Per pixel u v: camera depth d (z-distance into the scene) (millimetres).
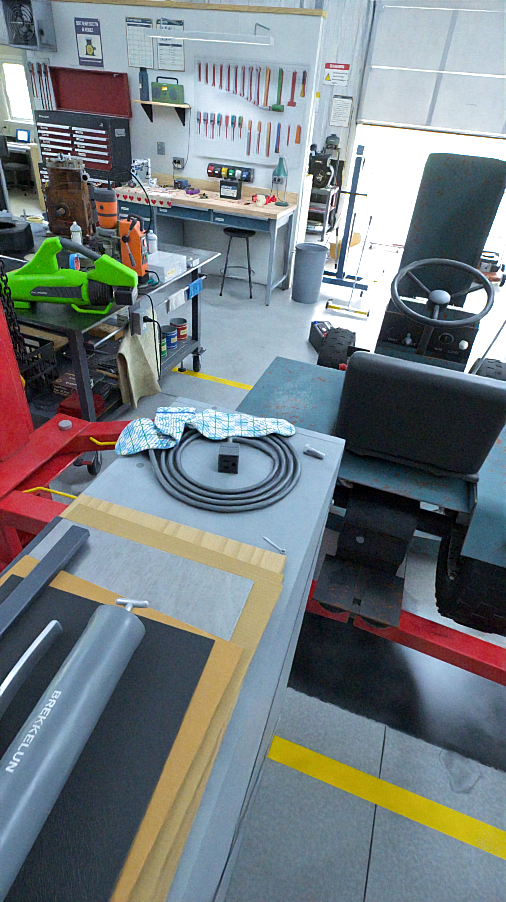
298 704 1722
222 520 707
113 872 353
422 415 1093
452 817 1481
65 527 630
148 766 410
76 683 407
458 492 1248
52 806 362
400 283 2902
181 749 425
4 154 8036
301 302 5143
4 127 8761
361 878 1347
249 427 886
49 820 375
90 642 438
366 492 1444
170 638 507
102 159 4916
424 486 1257
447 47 6162
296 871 1348
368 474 1279
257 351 4083
